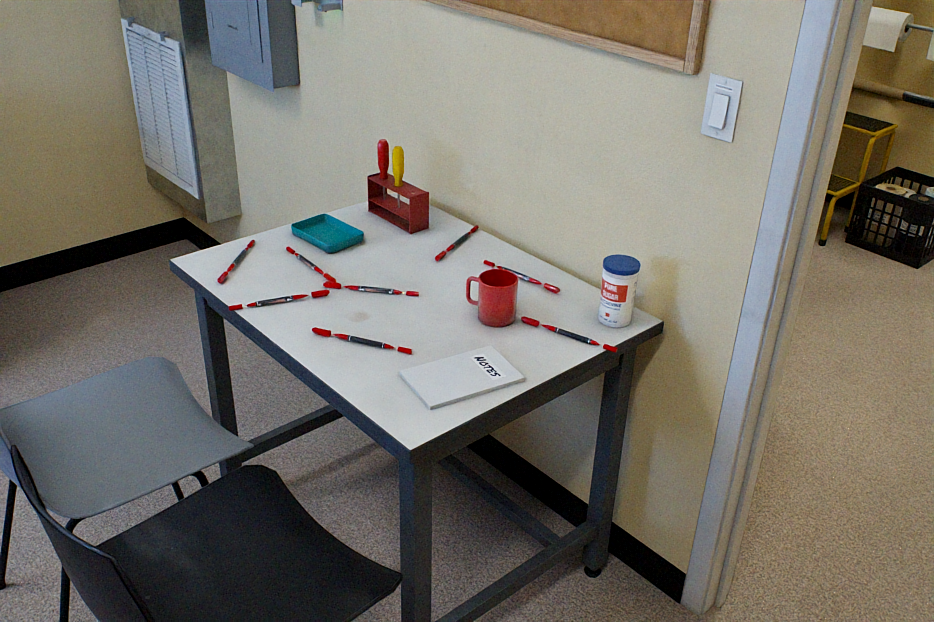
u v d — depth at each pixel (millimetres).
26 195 3342
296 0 2500
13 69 3142
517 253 2158
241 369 3016
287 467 2592
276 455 2637
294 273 2040
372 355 1757
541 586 2232
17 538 2324
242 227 3403
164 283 3512
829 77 1524
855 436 2790
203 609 1580
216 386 2221
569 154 1999
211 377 2217
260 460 2616
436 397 1629
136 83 3349
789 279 1738
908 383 3051
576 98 1931
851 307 3495
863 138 4166
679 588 2176
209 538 1714
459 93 2215
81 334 3177
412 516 1650
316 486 2526
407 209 2272
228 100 3148
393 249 2159
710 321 1848
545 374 1716
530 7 1929
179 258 2088
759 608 2190
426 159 2401
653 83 1767
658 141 1803
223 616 1566
